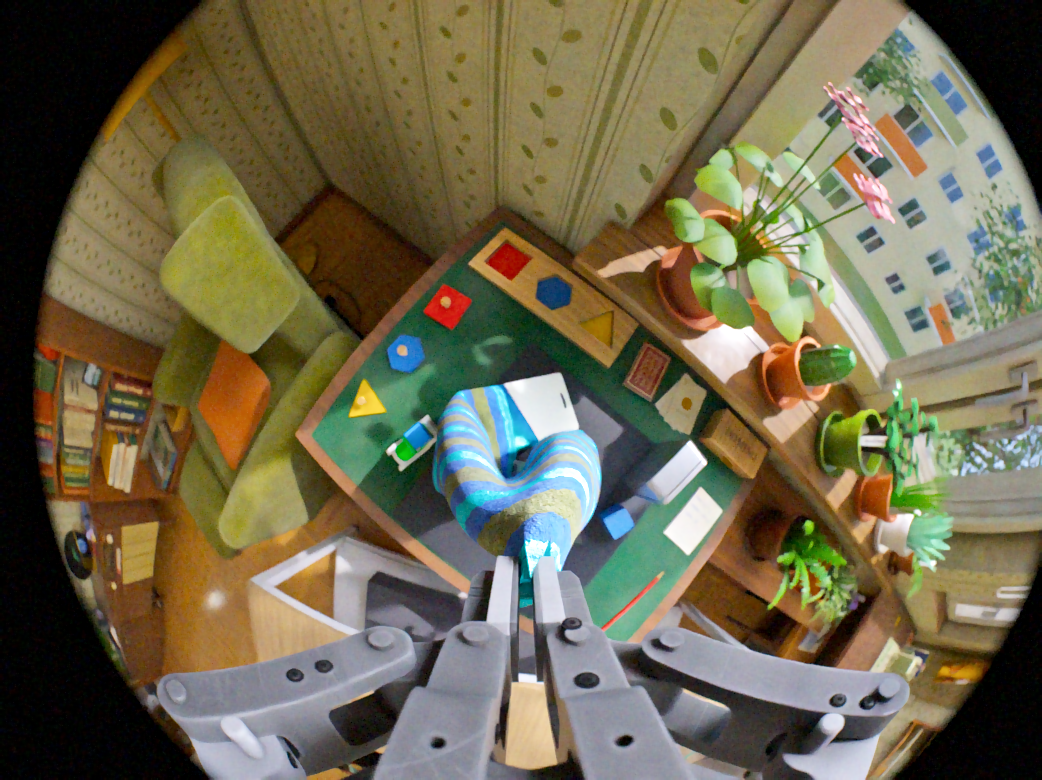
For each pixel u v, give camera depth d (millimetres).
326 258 1218
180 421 851
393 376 496
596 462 318
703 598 1198
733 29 118
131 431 502
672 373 560
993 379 130
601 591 483
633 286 430
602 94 265
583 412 524
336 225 1249
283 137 771
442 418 332
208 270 221
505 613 62
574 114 313
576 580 84
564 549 119
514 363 522
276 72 450
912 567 346
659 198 466
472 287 537
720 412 534
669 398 549
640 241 445
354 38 284
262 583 452
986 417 159
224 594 843
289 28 235
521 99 329
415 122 487
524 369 522
